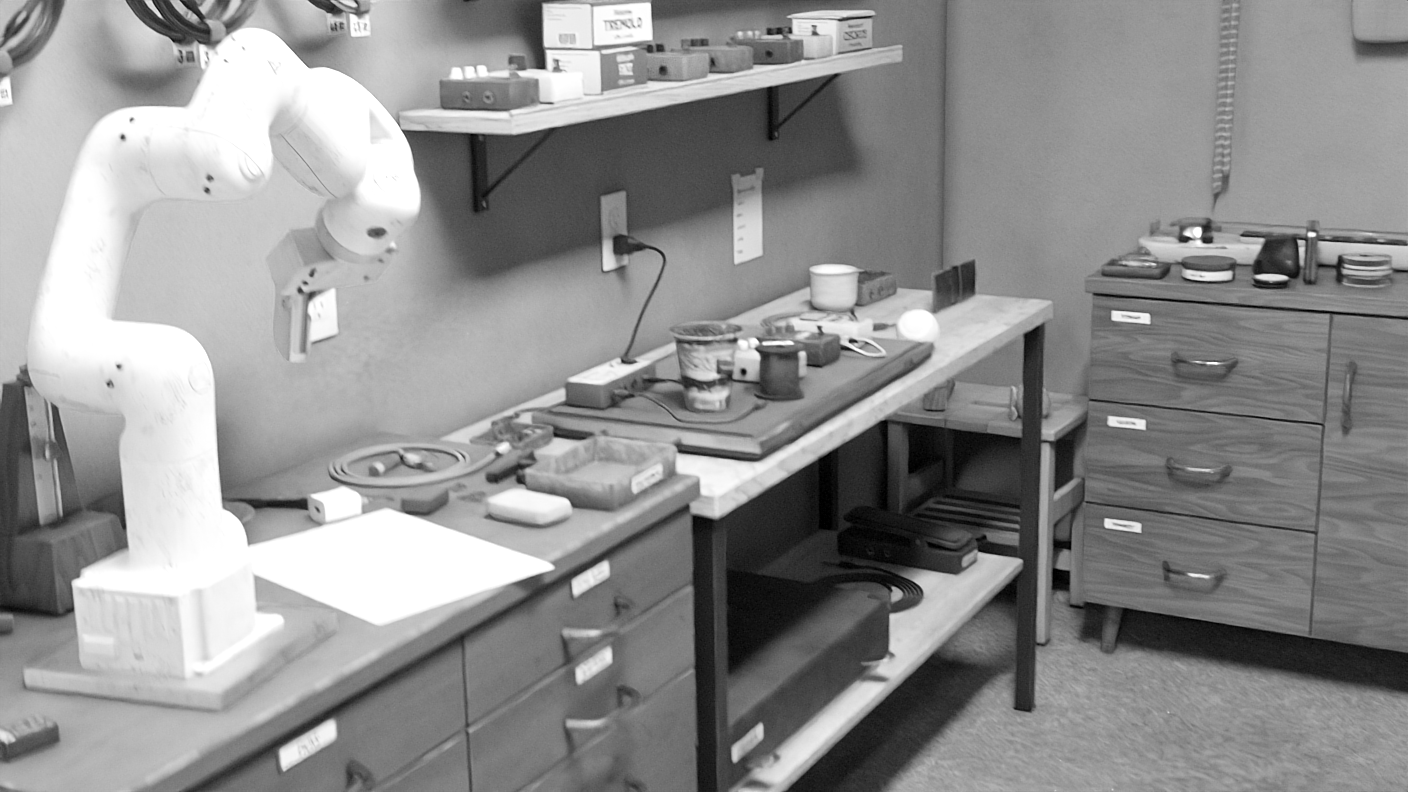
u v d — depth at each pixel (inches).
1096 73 151.83
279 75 64.69
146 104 78.12
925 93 154.39
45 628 68.24
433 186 96.15
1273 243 137.24
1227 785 125.13
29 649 66.28
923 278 158.28
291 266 74.36
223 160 62.80
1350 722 134.51
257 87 63.97
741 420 95.62
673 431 94.30
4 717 60.59
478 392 101.62
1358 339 130.56
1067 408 150.84
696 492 85.28
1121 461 140.88
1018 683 136.97
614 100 97.53
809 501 142.10
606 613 79.75
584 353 110.95
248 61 64.10
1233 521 138.21
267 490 84.43
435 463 88.16
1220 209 149.53
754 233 128.99
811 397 99.96
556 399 105.98
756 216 129.00
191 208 81.02
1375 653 146.85
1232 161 148.23
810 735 106.06
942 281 127.25
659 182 116.80
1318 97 144.04
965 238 160.48
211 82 63.89
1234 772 126.99
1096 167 153.58
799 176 134.67
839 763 129.30
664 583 84.11
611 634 80.73
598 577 78.71
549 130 96.42
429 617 68.50
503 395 103.80
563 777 77.98
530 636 74.56
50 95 73.63
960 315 126.27
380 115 72.03
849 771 128.06
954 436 165.21
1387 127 142.16
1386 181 143.06
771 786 99.92
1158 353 137.62
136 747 58.14
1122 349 138.86
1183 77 148.57
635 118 113.41
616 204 112.08
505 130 89.83
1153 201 151.96
